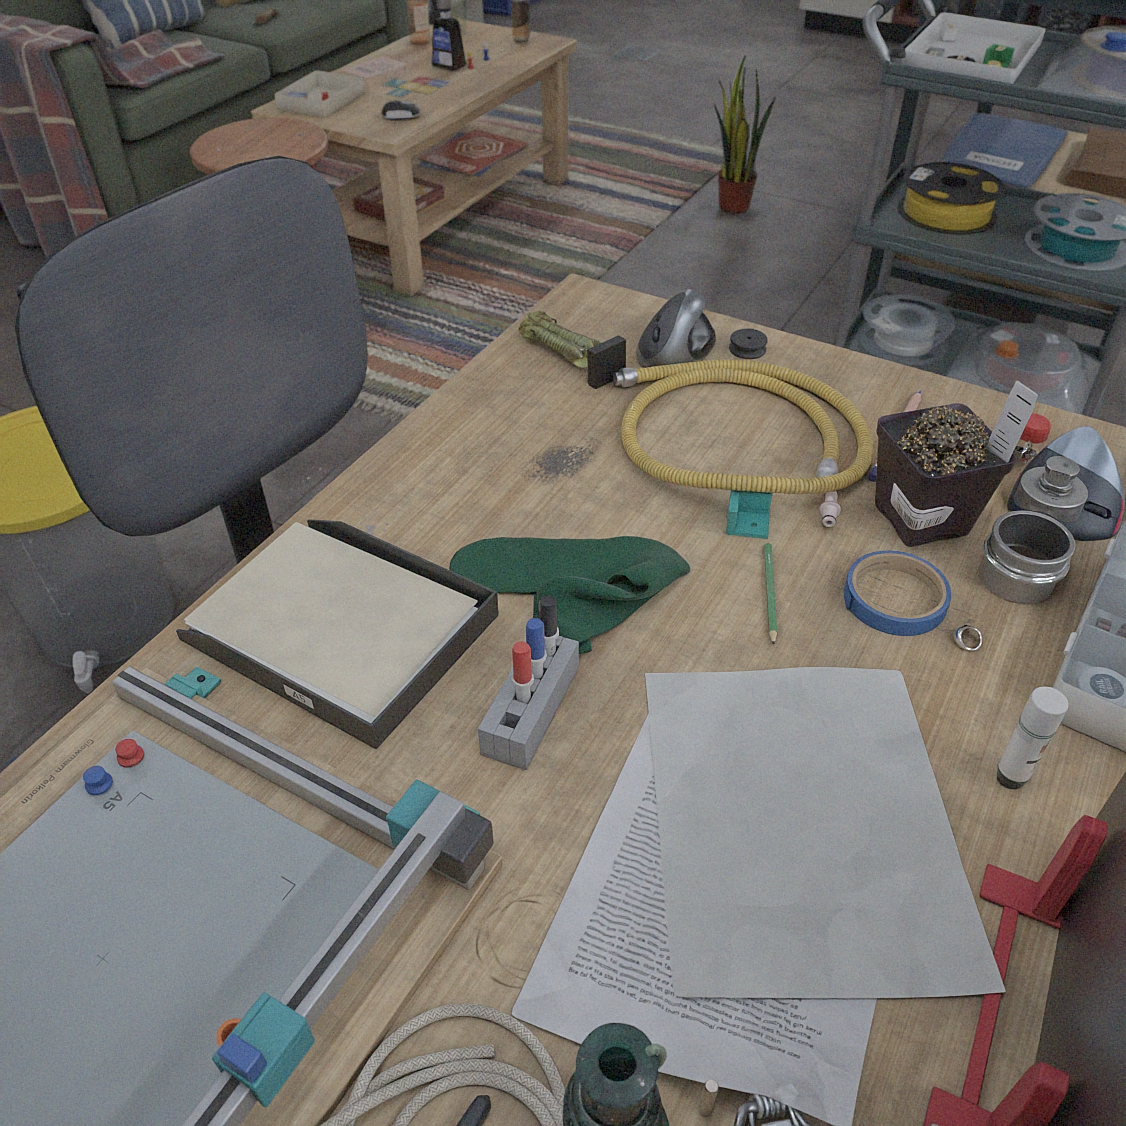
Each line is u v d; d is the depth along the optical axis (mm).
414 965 679
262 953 679
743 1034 652
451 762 809
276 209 1142
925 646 891
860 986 675
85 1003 655
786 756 808
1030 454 1056
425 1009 670
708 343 1213
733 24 4507
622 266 2926
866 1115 619
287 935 688
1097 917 610
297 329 1229
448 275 2887
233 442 1215
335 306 1263
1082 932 633
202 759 799
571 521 1013
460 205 2904
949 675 867
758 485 983
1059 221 1969
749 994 670
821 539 990
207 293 1109
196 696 844
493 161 3100
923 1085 631
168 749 806
